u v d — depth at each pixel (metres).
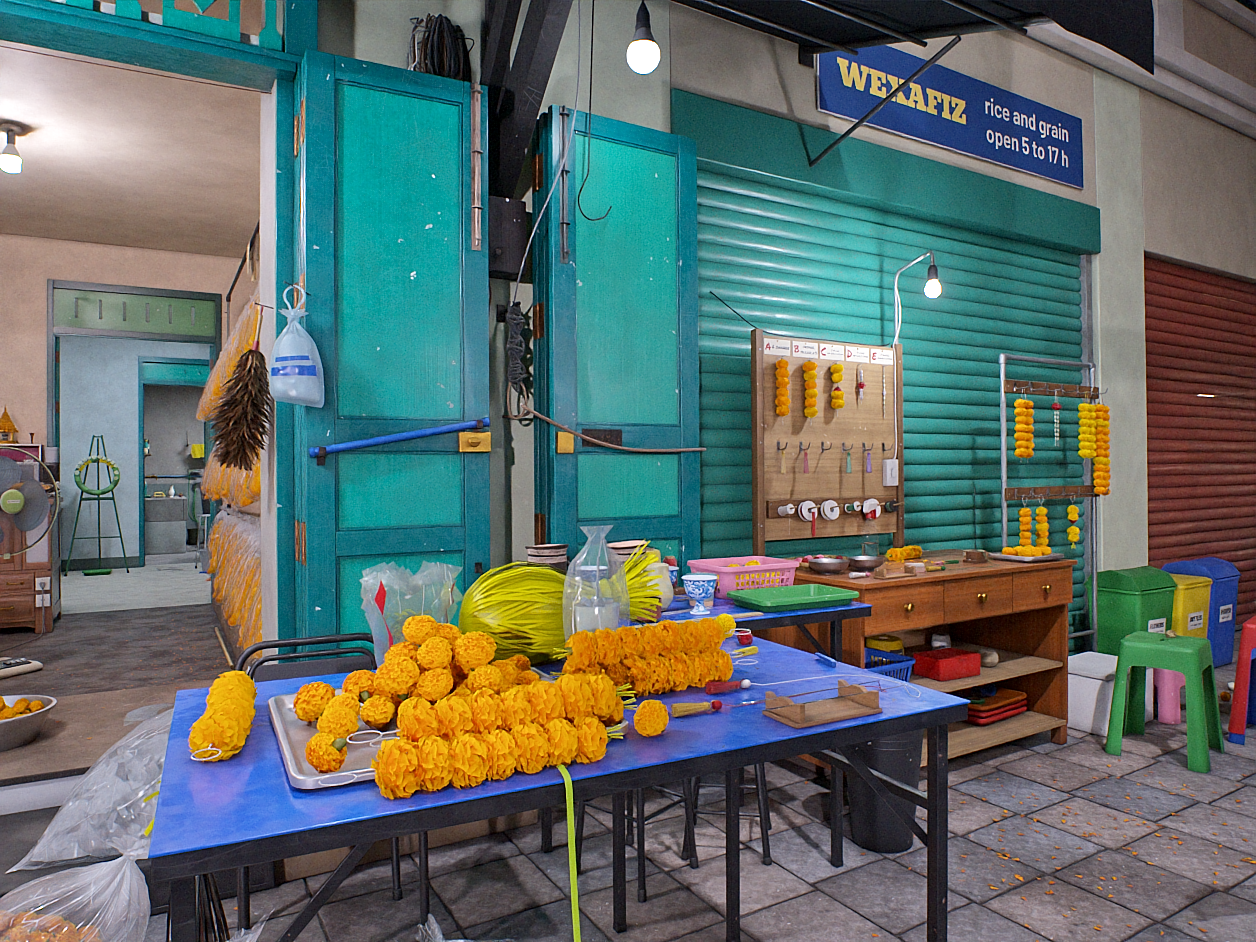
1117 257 4.738
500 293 2.801
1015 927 2.006
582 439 2.669
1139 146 4.880
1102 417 4.061
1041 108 4.350
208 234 6.458
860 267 3.785
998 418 4.272
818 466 3.417
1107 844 2.443
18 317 6.372
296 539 2.383
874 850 2.425
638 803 2.182
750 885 2.239
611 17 3.030
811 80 3.532
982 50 4.129
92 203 5.661
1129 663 3.202
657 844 2.495
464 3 2.742
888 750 2.387
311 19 2.433
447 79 2.438
